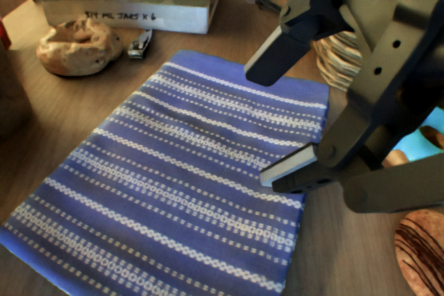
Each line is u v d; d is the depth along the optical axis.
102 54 0.233
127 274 0.121
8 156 0.171
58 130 0.192
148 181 0.157
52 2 0.281
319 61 0.281
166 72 0.228
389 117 0.075
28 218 0.132
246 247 0.136
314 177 0.097
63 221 0.136
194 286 0.123
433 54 0.060
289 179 0.108
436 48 0.059
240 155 0.179
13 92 0.172
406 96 0.086
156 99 0.208
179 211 0.147
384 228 0.165
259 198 0.158
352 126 0.079
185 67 0.236
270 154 0.182
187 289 0.122
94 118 0.204
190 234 0.140
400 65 0.062
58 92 0.221
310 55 0.306
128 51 0.253
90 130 0.195
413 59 0.062
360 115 0.077
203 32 0.311
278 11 0.368
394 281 0.142
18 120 0.186
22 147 0.178
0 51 0.149
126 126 0.184
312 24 0.119
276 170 0.111
